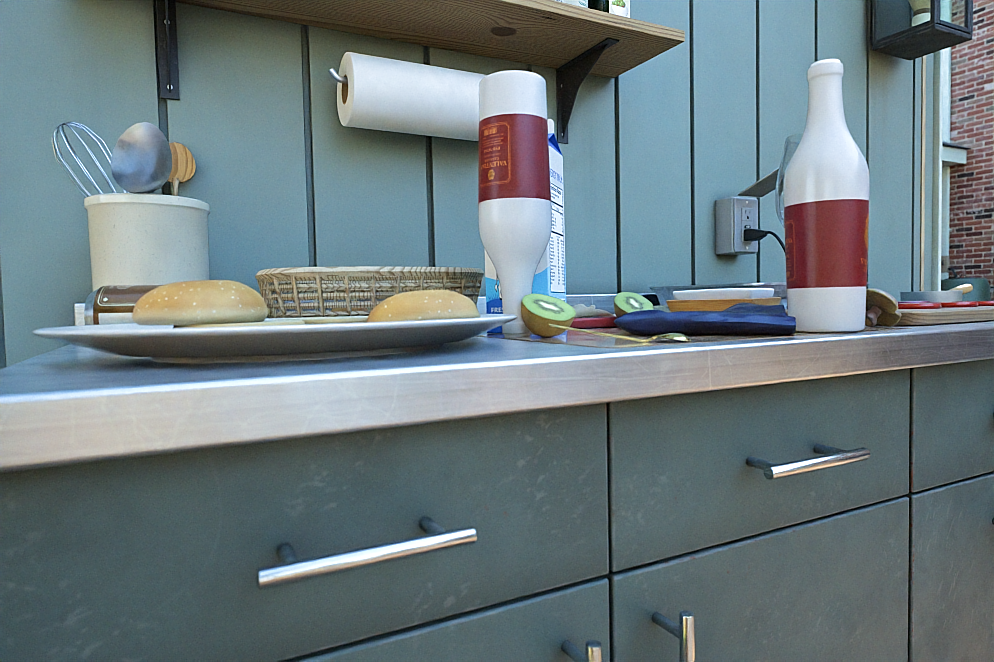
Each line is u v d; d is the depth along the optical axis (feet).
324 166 3.300
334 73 3.052
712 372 1.738
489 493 1.563
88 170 2.828
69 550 1.166
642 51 3.669
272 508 1.328
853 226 2.110
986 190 26.390
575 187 4.018
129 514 1.209
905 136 5.595
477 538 1.551
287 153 3.214
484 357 1.528
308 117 3.293
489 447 1.559
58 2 2.758
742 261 4.719
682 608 1.869
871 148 5.380
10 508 1.124
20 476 1.129
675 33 3.508
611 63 3.846
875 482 2.280
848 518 2.215
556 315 2.189
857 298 2.135
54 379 1.245
